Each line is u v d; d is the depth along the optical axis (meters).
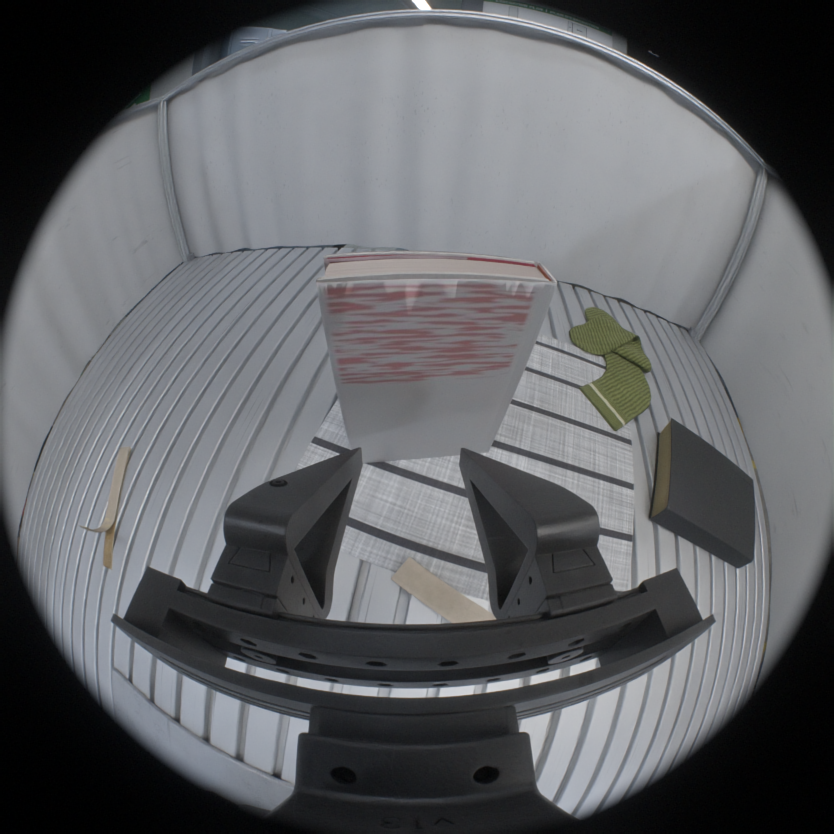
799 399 0.204
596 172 0.359
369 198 0.498
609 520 0.274
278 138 0.377
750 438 0.344
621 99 0.206
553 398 0.366
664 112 0.179
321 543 0.103
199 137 0.326
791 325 0.209
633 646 0.053
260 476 0.284
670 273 0.465
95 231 0.259
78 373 0.342
